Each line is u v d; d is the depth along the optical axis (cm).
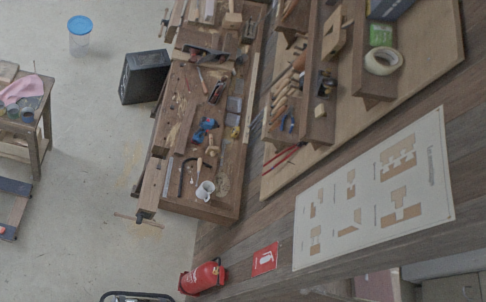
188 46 224.1
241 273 178.4
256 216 179.5
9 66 230.4
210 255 231.0
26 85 221.7
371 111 114.0
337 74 138.5
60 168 297.3
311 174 142.1
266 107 159.8
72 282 262.1
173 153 202.9
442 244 87.9
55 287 260.6
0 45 347.3
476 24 92.8
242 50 240.7
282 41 204.1
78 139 308.3
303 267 129.4
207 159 201.8
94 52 345.9
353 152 121.4
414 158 97.3
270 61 223.1
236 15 235.3
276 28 178.3
